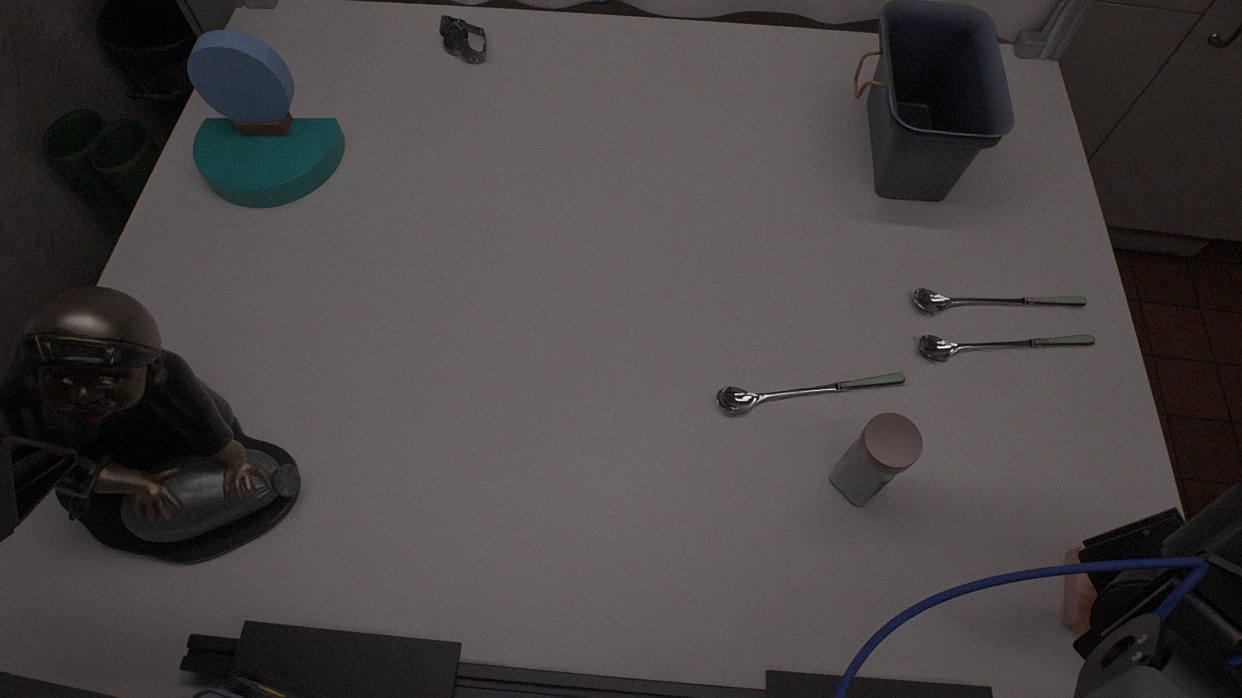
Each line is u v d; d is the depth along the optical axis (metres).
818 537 0.704
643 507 0.716
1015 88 0.994
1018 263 0.857
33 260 1.571
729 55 1.015
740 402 0.769
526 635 0.660
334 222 0.874
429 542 0.698
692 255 0.857
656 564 0.691
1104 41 1.291
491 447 0.744
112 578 0.677
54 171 1.599
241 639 0.621
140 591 0.672
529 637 0.659
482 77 0.990
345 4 1.060
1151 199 1.614
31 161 1.535
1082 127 1.466
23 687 0.235
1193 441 1.616
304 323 0.809
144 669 0.641
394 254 0.853
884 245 0.866
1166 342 1.735
